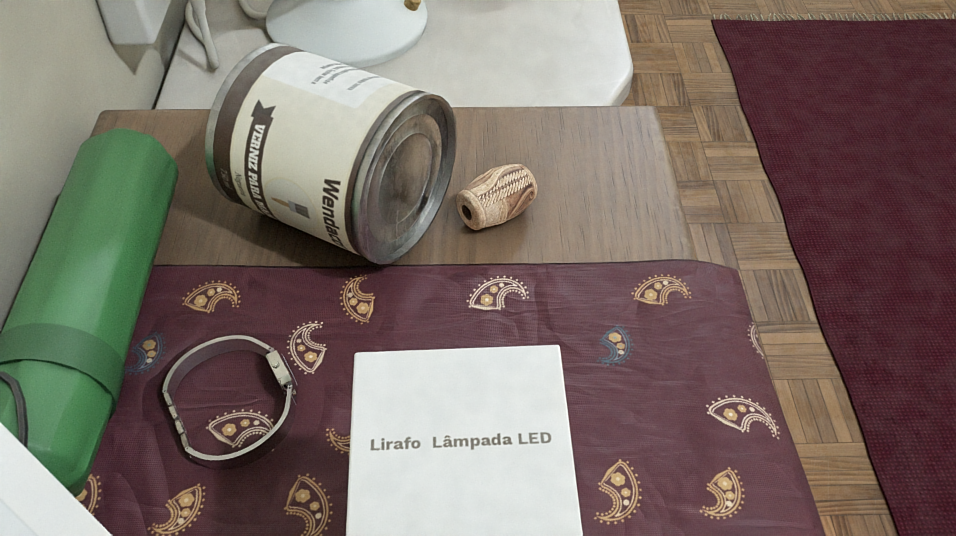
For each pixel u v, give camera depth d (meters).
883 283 1.588
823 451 1.364
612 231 0.469
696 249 1.647
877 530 1.279
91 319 0.367
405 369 0.263
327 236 0.419
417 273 0.446
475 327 0.423
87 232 0.393
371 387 0.259
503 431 0.251
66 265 0.378
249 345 0.404
